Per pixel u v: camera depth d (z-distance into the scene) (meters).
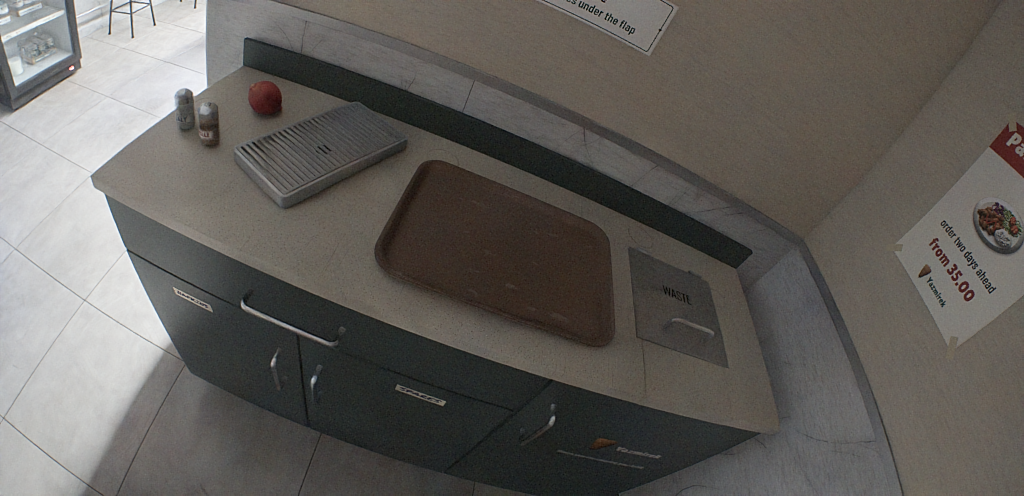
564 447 0.879
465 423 0.847
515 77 0.829
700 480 1.012
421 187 0.765
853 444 0.623
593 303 0.737
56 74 1.447
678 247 1.014
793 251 1.019
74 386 0.842
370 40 0.792
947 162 0.575
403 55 0.819
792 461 0.756
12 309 0.819
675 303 0.841
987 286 0.436
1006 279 0.398
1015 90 0.402
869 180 0.804
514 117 0.895
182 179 0.557
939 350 0.508
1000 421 0.337
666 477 1.154
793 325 0.931
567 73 0.807
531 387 0.689
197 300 0.686
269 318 0.595
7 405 0.650
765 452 0.846
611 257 0.867
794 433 0.789
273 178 0.636
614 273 0.835
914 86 0.632
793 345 0.906
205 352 0.872
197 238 0.527
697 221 0.994
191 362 0.959
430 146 0.882
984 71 0.477
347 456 1.181
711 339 0.810
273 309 0.647
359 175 0.734
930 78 0.604
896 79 0.638
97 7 1.782
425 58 0.812
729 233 1.026
